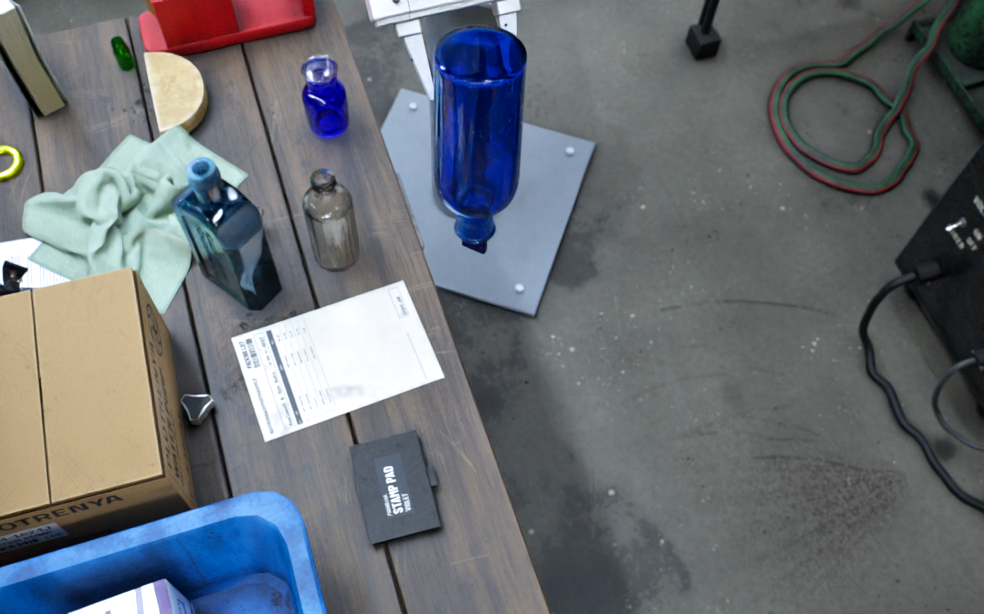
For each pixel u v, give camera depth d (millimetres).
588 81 2510
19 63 1250
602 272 2244
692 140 2429
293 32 1419
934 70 2558
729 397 2105
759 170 2391
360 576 1055
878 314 2210
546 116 2453
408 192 2318
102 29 1412
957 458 2053
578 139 2404
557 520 1969
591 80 2512
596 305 2203
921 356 2163
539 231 2276
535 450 2037
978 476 2035
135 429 969
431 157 2367
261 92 1365
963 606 1909
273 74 1381
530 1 2636
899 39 2606
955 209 1879
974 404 2112
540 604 1046
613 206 2330
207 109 1348
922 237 1999
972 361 1893
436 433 1134
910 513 1994
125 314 1029
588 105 2473
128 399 984
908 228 2322
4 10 1186
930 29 2543
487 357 2135
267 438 1125
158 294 1209
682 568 1930
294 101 1359
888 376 2138
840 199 2357
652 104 2480
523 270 2225
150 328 1064
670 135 2435
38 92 1301
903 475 2032
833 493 2010
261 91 1366
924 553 1956
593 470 2020
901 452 2056
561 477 2011
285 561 962
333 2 1448
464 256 2238
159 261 1230
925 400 2114
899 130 2461
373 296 1216
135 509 1001
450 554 1069
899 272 2264
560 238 2268
